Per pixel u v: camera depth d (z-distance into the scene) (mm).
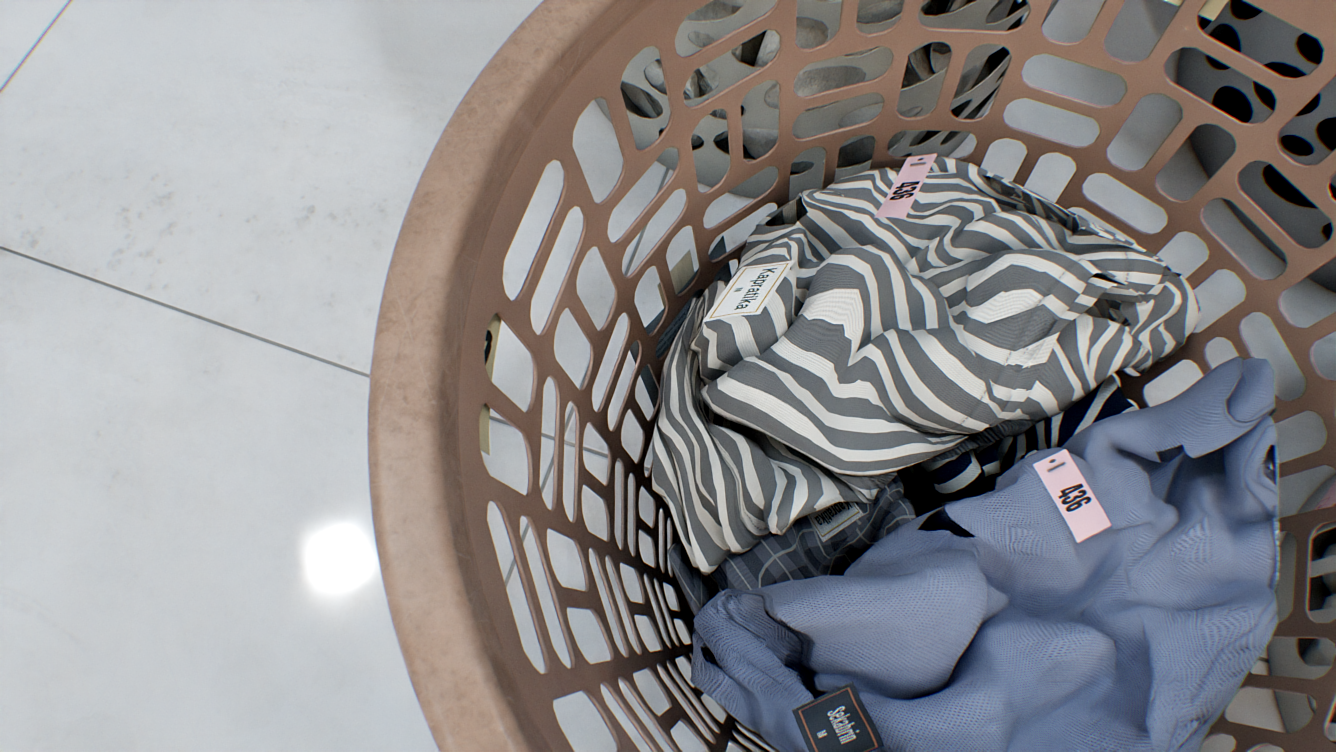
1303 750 284
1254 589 293
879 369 329
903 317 346
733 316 336
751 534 332
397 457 199
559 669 229
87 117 667
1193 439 301
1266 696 499
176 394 577
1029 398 333
